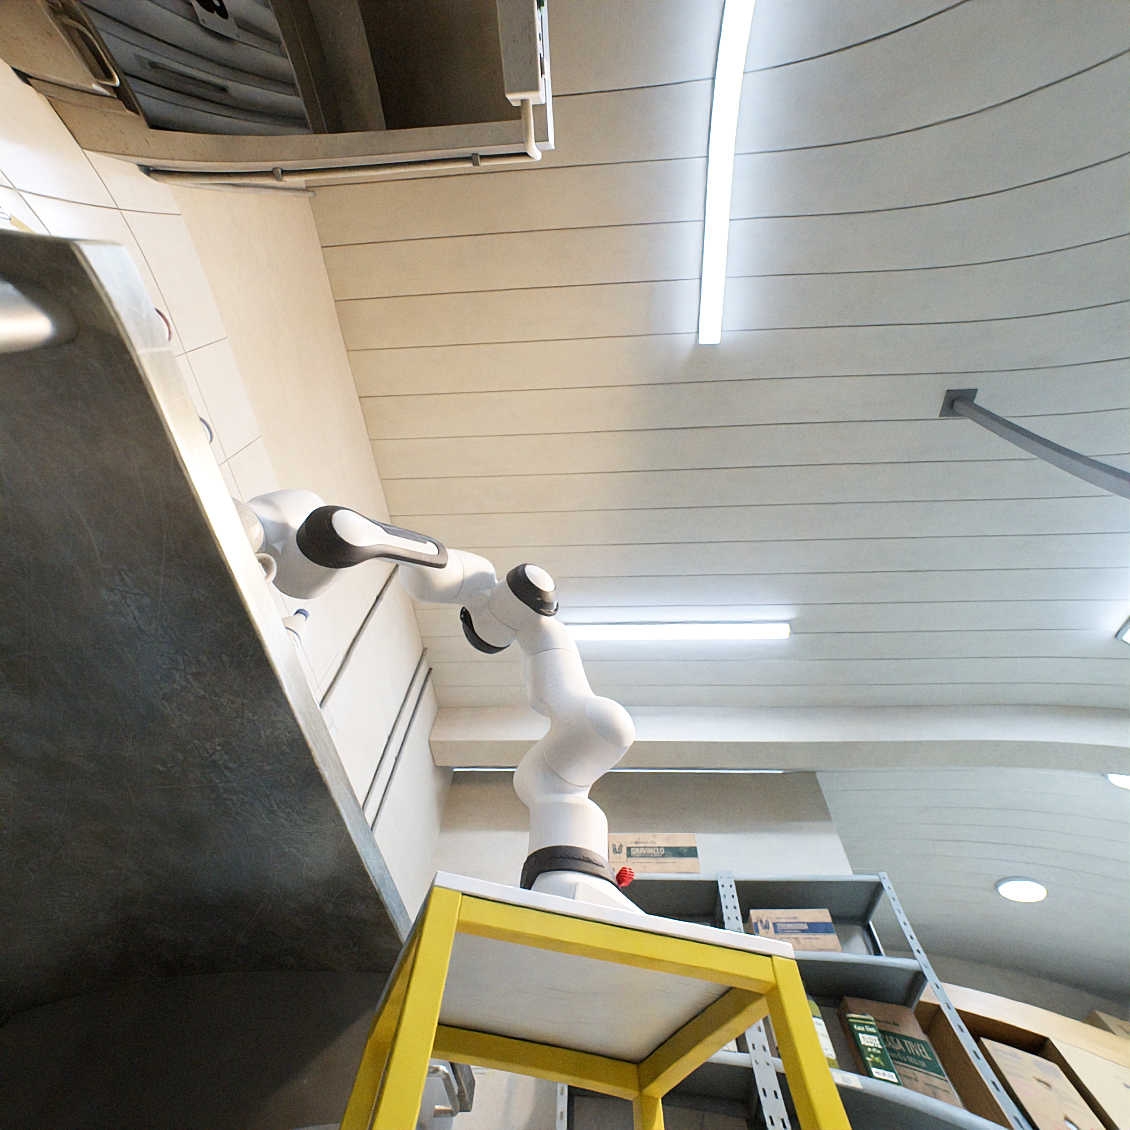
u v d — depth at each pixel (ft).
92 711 1.987
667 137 6.342
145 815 2.334
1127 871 13.241
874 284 7.042
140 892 2.682
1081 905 14.137
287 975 3.089
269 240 6.001
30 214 3.657
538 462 8.598
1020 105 6.222
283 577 2.829
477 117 4.504
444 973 1.613
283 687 1.870
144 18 4.039
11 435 1.417
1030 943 15.280
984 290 7.021
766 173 6.476
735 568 9.460
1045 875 13.712
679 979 2.094
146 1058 2.934
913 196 6.539
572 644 3.641
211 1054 2.889
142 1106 2.828
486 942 2.005
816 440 8.193
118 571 1.636
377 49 4.815
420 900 10.274
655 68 6.048
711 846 10.916
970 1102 14.045
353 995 2.987
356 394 8.135
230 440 5.297
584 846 2.555
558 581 9.796
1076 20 6.030
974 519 8.737
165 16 4.099
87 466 1.452
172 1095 2.825
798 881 8.823
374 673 8.524
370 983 3.027
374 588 8.586
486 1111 7.986
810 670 10.606
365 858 2.442
